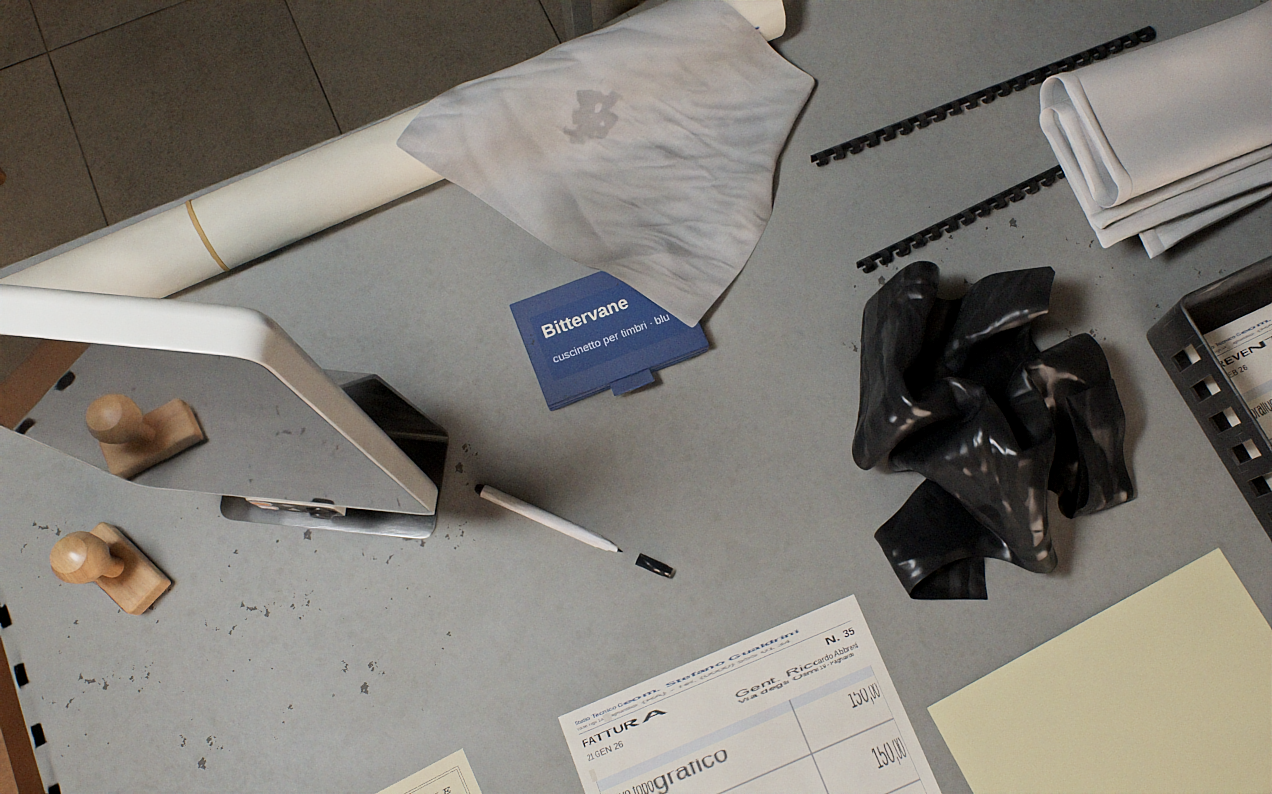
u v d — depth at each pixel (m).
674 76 0.796
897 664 0.709
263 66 1.833
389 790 0.685
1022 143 0.818
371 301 0.777
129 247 0.731
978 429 0.666
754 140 0.810
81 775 0.686
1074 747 0.695
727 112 0.820
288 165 0.753
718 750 0.693
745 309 0.778
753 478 0.743
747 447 0.750
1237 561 0.730
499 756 0.691
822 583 0.724
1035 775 0.690
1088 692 0.704
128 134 1.795
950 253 0.792
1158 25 0.848
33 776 0.853
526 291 0.781
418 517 0.731
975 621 0.718
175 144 1.790
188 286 0.762
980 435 0.664
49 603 0.716
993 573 0.727
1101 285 0.786
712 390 0.761
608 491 0.740
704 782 0.688
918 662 0.710
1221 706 0.703
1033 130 0.821
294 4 1.868
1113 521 0.737
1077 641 0.713
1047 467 0.663
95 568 0.653
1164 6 0.853
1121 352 0.772
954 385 0.682
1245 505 0.741
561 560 0.727
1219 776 0.690
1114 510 0.739
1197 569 0.727
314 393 0.415
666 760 0.691
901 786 0.688
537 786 0.686
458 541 0.730
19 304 0.364
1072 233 0.797
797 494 0.741
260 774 0.687
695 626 0.715
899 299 0.711
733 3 0.789
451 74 1.832
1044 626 0.717
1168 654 0.712
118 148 1.787
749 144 0.810
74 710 0.697
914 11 0.850
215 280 0.781
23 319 0.362
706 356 0.768
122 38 1.846
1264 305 0.778
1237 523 0.738
